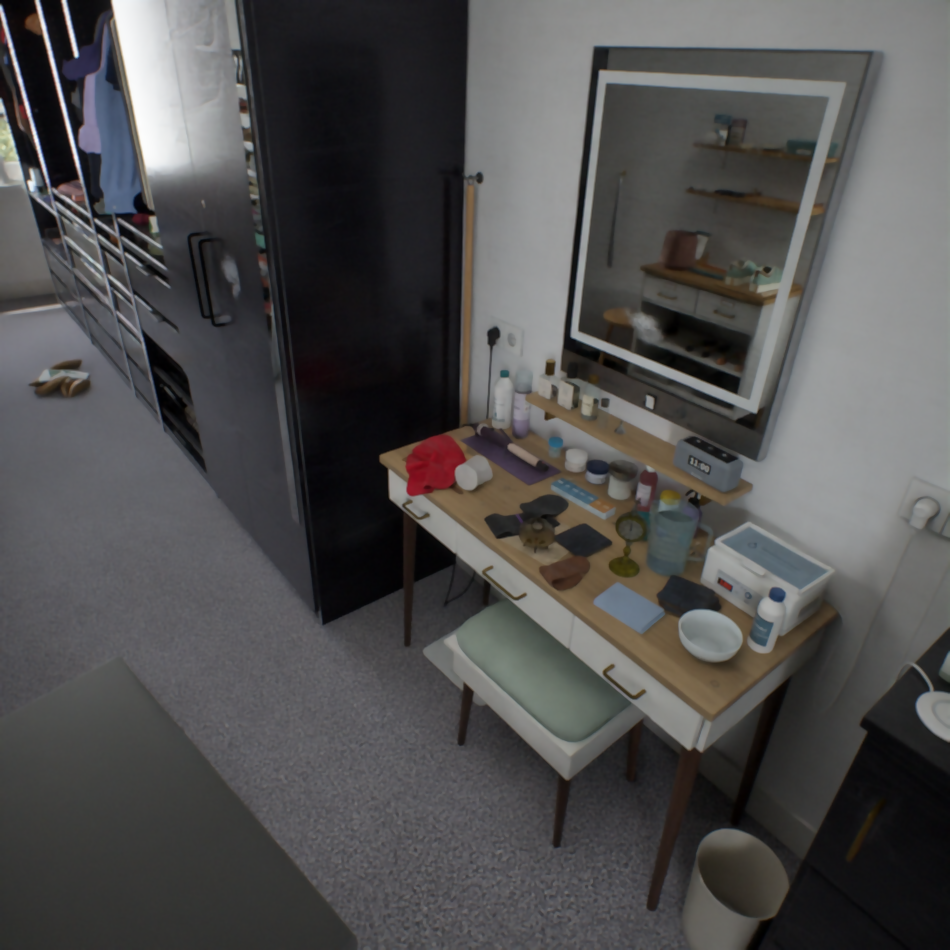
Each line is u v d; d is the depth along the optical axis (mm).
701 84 1301
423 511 1830
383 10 1623
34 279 5310
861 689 1462
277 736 1990
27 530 2790
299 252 1749
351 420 2077
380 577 2454
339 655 2263
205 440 2809
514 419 1994
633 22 1416
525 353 2000
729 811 1832
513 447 1887
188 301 2405
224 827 937
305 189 1689
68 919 833
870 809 1031
